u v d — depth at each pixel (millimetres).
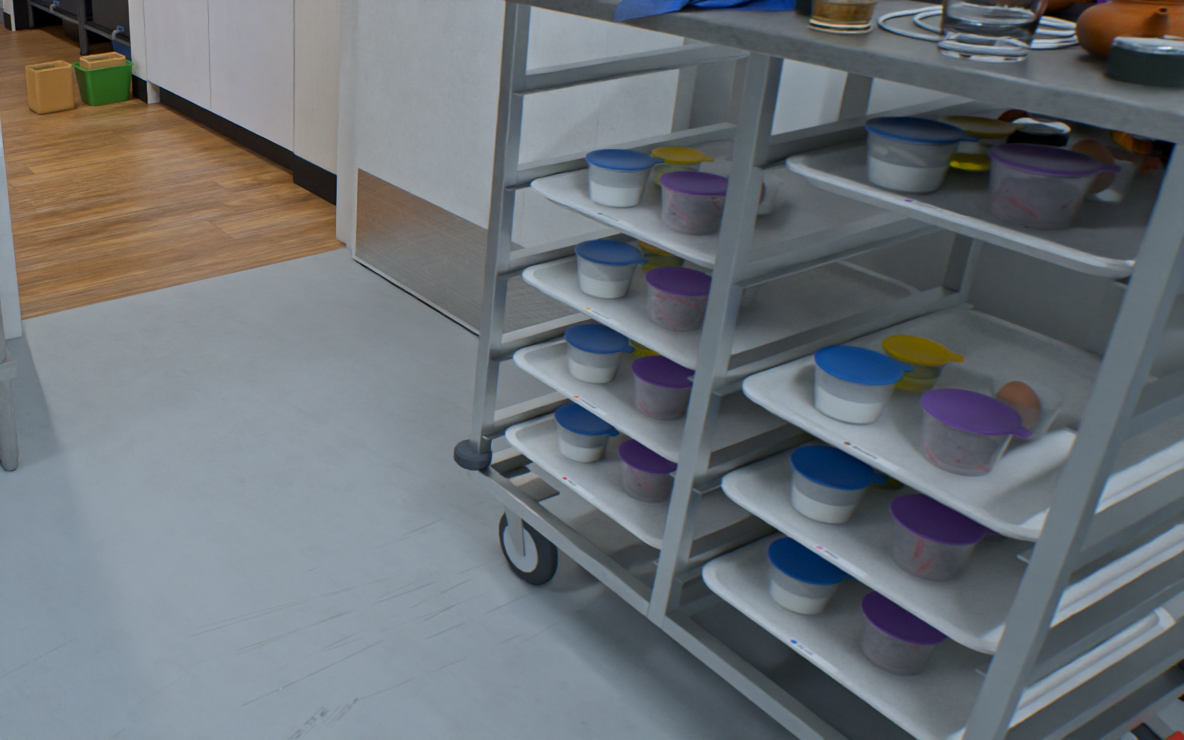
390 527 1827
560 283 1517
